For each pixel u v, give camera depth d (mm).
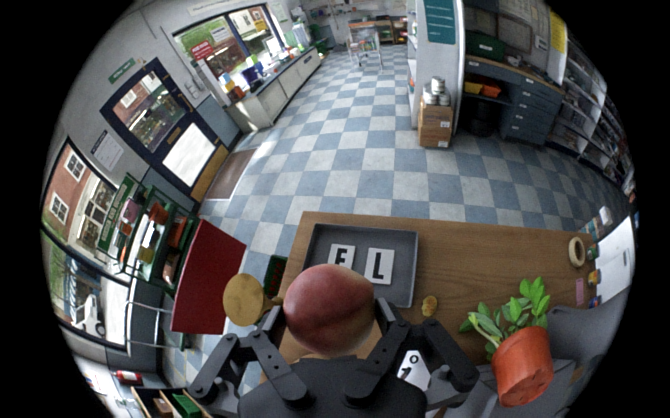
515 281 351
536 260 344
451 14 584
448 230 483
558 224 873
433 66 1094
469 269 417
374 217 565
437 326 92
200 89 1721
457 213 1260
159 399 530
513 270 366
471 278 405
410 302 403
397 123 1882
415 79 1271
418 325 104
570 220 810
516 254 381
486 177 1312
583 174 829
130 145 1020
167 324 1257
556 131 1029
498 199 1195
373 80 2577
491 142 1456
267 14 2291
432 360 76
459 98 1210
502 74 821
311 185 1752
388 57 3145
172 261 1509
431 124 1395
